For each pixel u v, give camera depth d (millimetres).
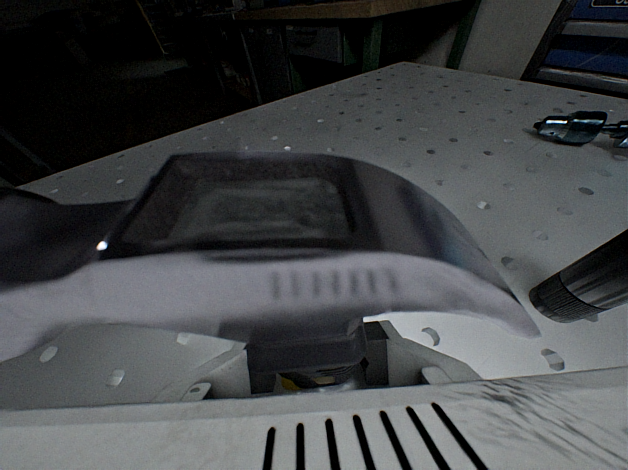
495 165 254
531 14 867
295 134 364
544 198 212
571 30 464
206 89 3736
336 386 129
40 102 4664
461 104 379
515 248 178
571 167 238
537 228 189
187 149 369
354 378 130
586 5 447
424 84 467
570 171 234
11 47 4410
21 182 919
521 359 128
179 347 153
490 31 996
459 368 55
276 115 431
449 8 1041
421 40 1124
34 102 4749
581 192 212
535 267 165
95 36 8520
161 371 143
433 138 310
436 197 228
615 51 443
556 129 263
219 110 2901
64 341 164
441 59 1225
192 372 63
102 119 3228
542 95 373
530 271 163
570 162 244
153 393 135
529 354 129
